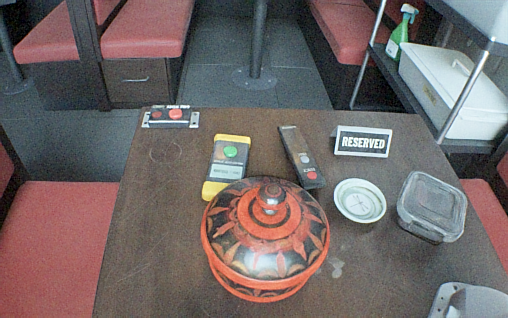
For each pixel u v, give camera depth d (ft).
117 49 5.086
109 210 2.734
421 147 2.317
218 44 8.224
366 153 2.178
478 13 2.707
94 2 4.520
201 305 1.394
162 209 1.738
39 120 5.638
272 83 7.067
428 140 2.386
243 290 1.397
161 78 5.661
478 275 1.588
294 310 1.418
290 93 6.902
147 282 1.439
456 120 3.249
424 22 5.107
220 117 2.330
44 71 5.211
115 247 1.543
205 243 1.345
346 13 6.729
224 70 7.324
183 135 2.164
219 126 2.260
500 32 2.502
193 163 1.996
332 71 6.677
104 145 5.338
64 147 5.211
